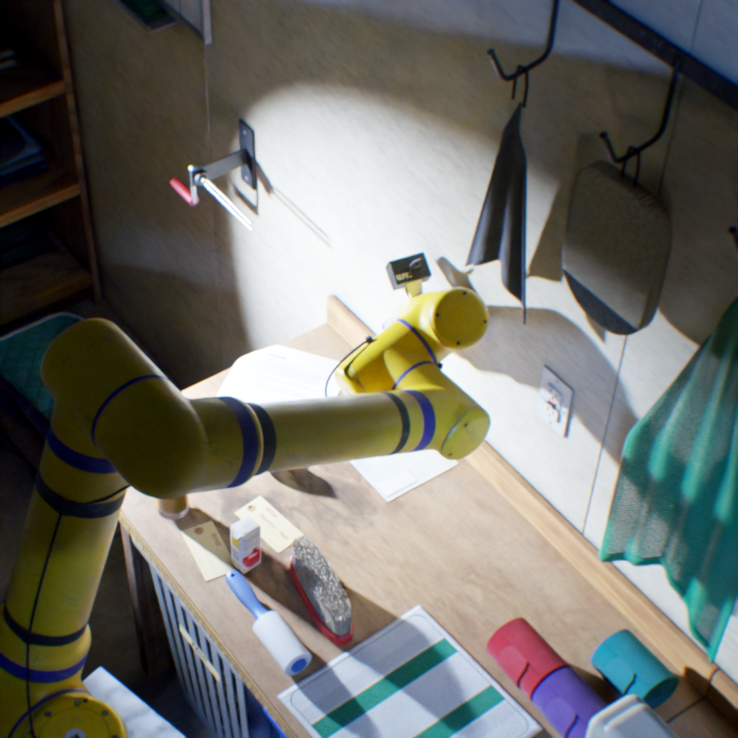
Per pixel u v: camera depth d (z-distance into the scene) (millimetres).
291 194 2985
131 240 3880
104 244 4074
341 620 2496
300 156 2882
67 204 4101
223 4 2882
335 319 3016
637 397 2284
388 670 2499
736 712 2392
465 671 2493
